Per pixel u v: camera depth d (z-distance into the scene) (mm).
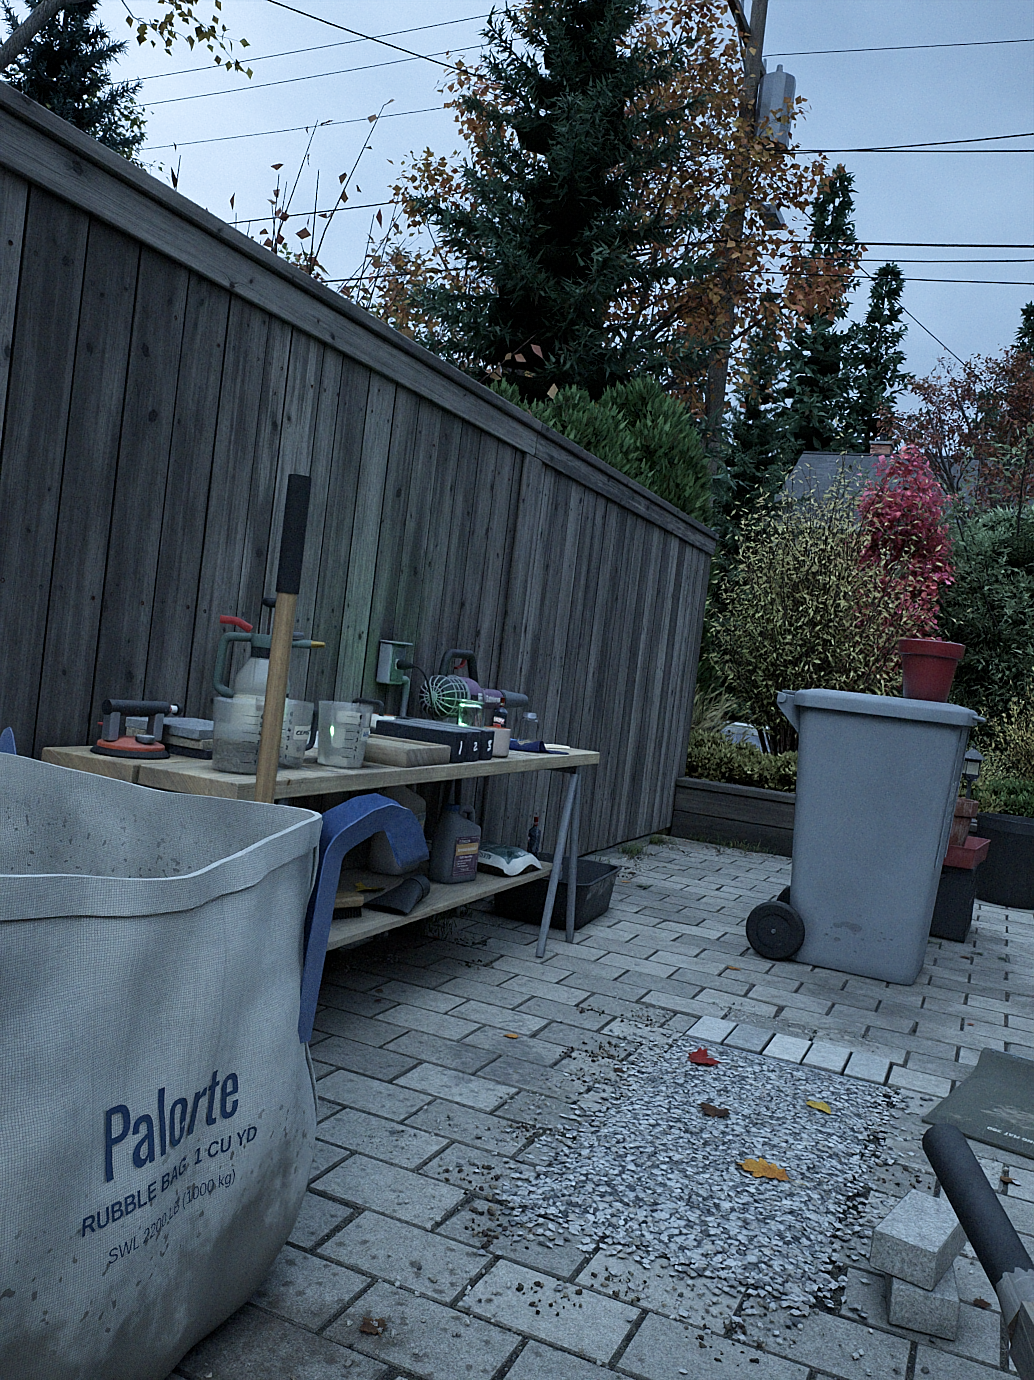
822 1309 1688
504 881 3255
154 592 2434
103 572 2293
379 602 3285
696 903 4636
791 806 6261
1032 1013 3519
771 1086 2570
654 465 8685
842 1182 2118
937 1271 1662
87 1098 1140
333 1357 1433
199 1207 1324
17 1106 1067
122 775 2075
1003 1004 3587
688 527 6083
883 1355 1583
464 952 3456
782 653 7321
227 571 2644
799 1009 3272
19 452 2067
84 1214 1139
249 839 1682
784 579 7720
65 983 1123
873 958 3716
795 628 7471
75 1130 1118
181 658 2536
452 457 3587
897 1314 1656
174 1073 1264
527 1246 1757
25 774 1851
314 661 3018
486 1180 1961
